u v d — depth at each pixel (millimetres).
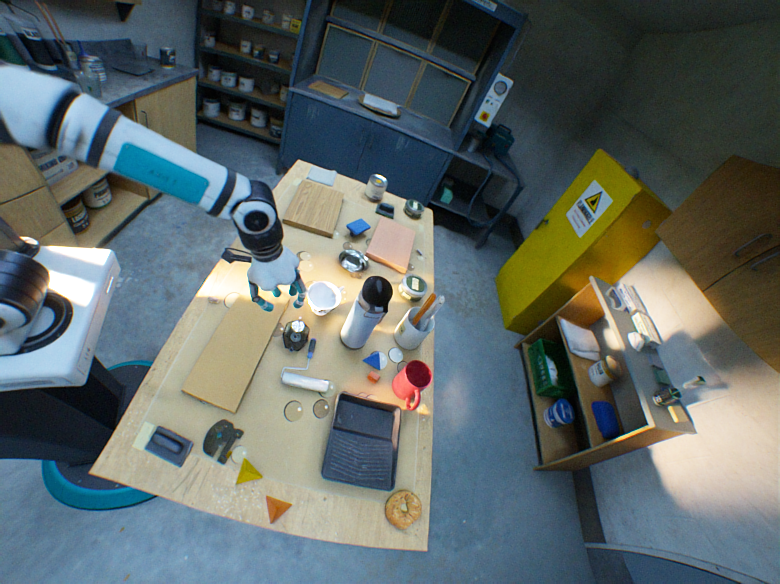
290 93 2235
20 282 363
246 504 503
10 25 1139
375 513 577
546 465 1565
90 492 743
